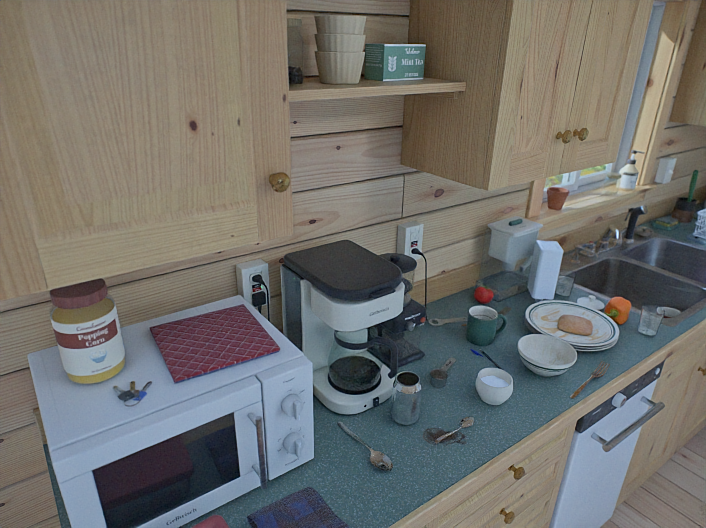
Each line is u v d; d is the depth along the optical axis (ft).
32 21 1.964
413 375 3.872
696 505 6.821
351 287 3.519
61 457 2.416
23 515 3.773
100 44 2.122
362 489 3.313
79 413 2.685
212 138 2.542
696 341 5.885
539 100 3.961
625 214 7.711
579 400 4.170
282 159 2.811
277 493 3.271
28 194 2.167
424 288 5.499
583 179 7.488
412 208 5.051
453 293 5.843
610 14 4.132
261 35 2.501
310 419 3.322
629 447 5.608
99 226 2.388
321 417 3.926
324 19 3.308
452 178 4.245
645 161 7.589
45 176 2.183
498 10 3.527
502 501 4.157
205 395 2.847
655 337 5.076
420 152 4.486
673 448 7.008
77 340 2.757
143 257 2.544
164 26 2.239
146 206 2.482
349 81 3.487
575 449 4.632
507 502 4.255
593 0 3.914
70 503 2.506
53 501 3.876
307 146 4.094
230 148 2.623
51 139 2.138
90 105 2.178
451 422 3.903
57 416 2.662
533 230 5.565
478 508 3.930
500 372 4.204
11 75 1.999
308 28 3.747
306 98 3.137
